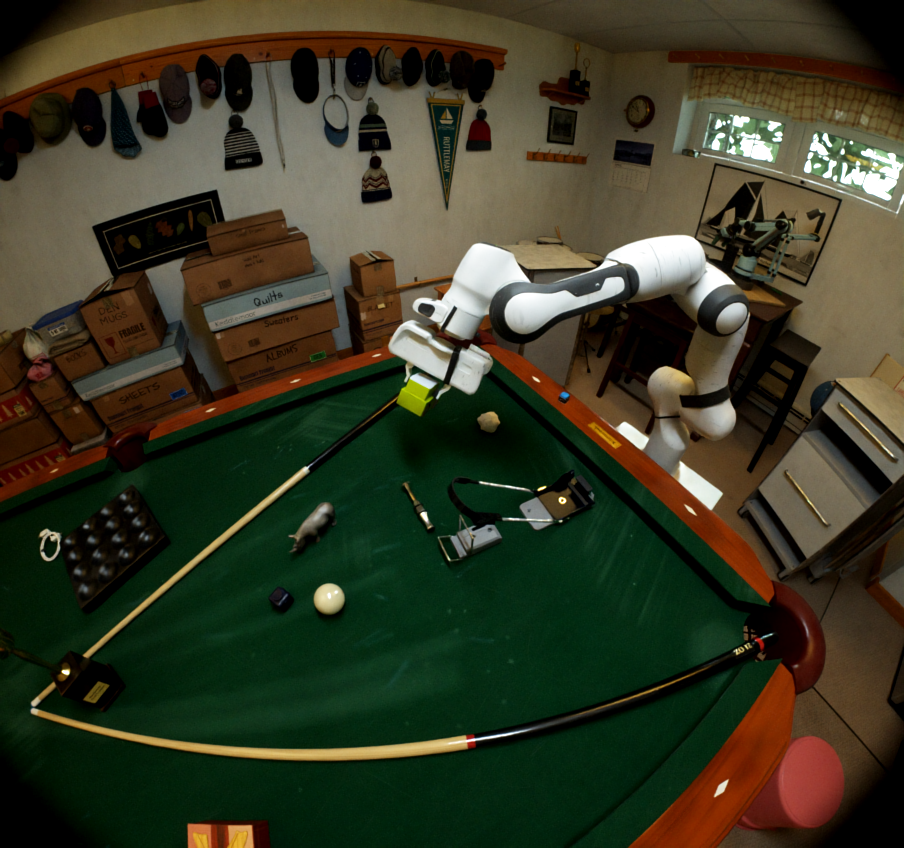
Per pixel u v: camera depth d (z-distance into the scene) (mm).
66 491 745
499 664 516
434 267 2557
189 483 796
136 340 1478
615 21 1408
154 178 1349
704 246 2179
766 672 413
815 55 951
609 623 556
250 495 776
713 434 734
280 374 1973
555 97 2080
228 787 349
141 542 635
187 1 895
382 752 401
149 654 483
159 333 1584
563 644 535
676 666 483
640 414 2131
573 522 722
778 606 502
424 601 603
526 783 377
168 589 585
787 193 1516
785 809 457
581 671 498
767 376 2079
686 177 2066
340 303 2362
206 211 1585
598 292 515
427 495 784
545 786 372
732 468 1761
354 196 1966
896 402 857
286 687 478
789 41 947
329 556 668
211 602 577
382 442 909
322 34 1273
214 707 437
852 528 934
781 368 1967
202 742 392
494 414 924
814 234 1343
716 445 1905
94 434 1563
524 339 552
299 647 530
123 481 789
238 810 326
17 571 547
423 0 1345
